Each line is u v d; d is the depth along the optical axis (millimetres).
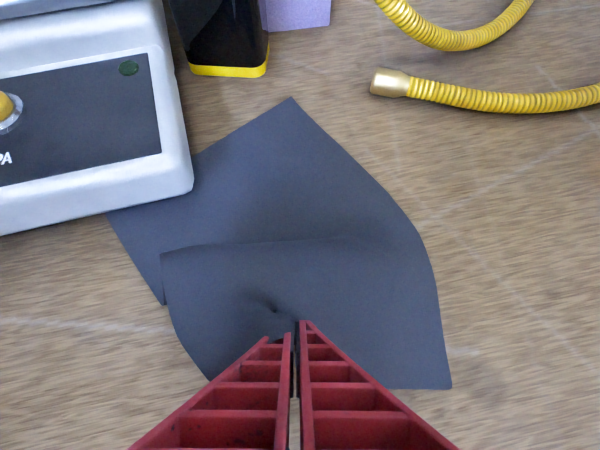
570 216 232
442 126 264
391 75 261
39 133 209
